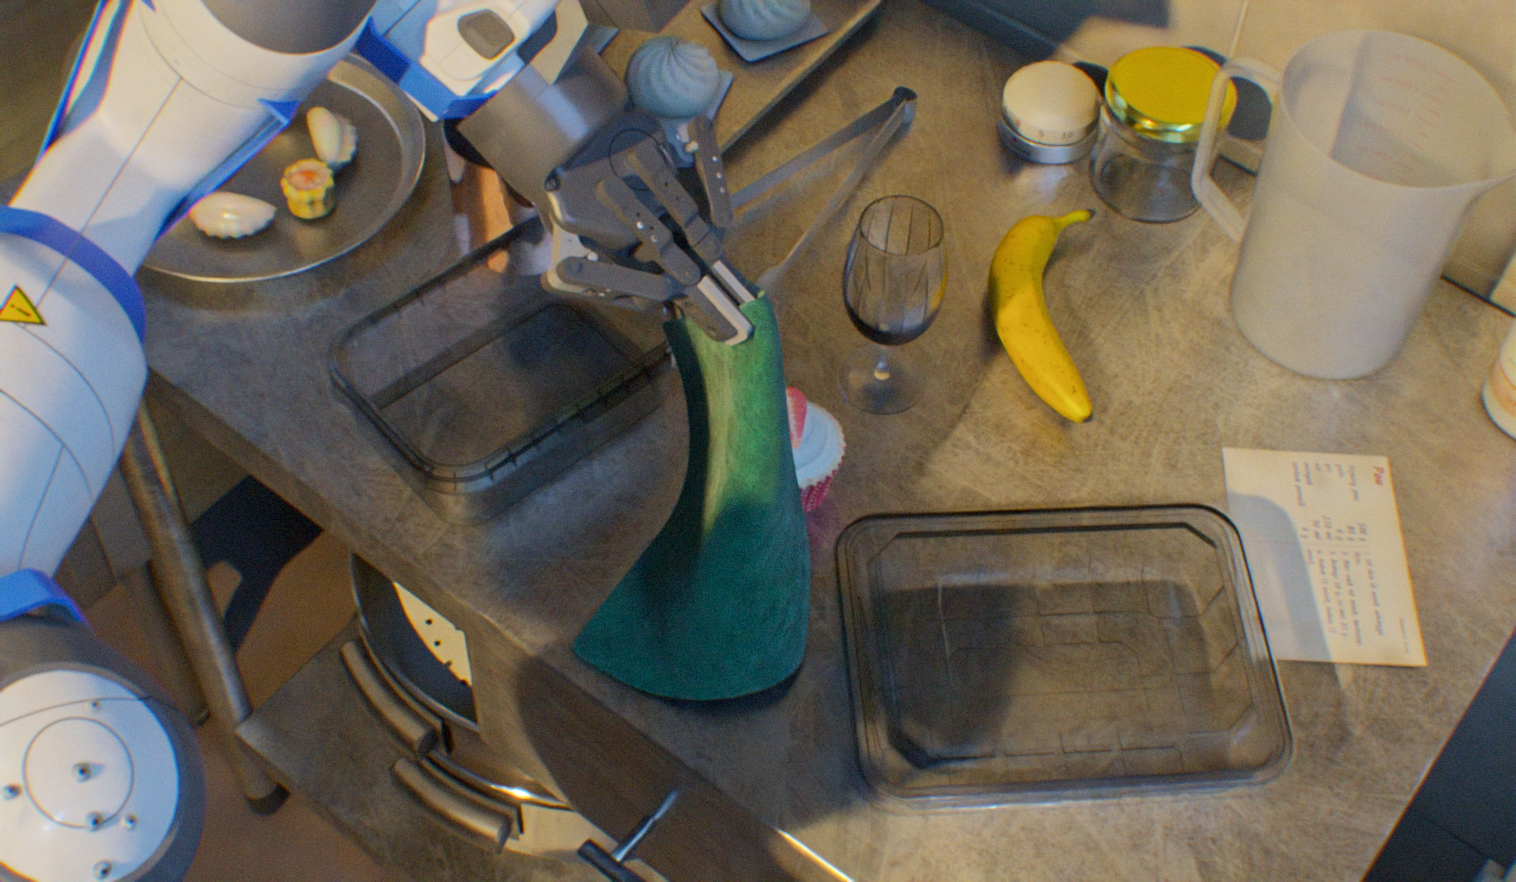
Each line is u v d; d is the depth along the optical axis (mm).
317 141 1269
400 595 1652
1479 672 1076
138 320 768
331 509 1117
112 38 843
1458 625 1095
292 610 2058
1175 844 1001
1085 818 1008
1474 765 1585
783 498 1007
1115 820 1008
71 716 569
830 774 1018
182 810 585
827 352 1201
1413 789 1027
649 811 1112
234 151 882
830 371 1192
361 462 1131
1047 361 1166
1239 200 1305
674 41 1311
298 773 1717
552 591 1081
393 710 1547
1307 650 1078
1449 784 1622
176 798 586
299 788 1712
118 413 696
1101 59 1364
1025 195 1297
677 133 969
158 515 1490
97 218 834
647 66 1306
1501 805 1594
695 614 1015
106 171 850
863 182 1297
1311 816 1014
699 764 1018
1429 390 1207
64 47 1312
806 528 1117
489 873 1666
